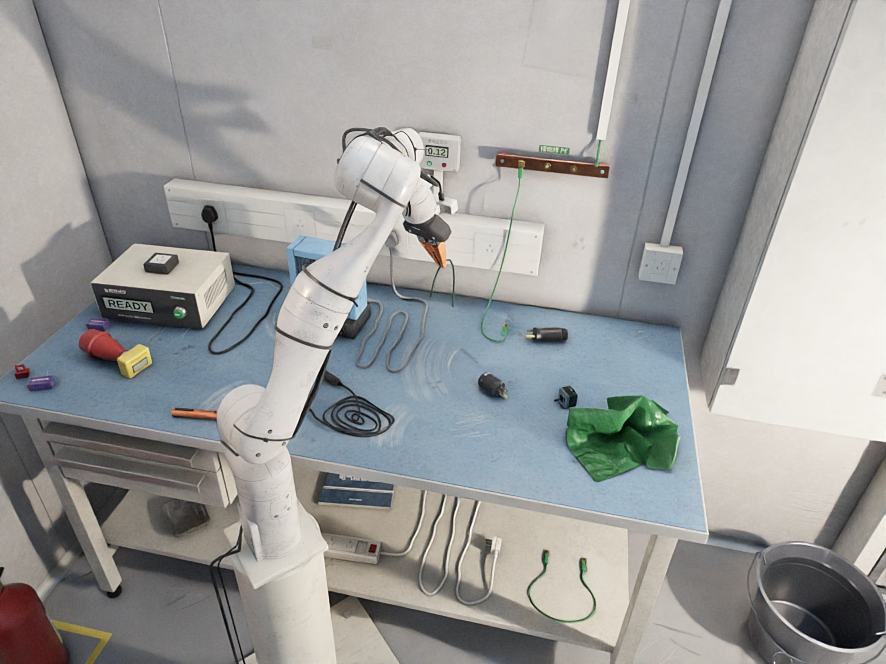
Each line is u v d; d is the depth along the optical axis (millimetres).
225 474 1508
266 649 1263
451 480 1264
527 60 1429
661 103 1421
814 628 1891
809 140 1195
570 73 1426
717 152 1454
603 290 1705
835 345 1412
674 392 1494
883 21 1074
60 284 1804
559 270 1699
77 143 1790
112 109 1709
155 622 1846
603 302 1725
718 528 2098
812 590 1899
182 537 1817
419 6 1414
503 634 1847
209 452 1432
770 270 1348
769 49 1323
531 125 1506
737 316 1459
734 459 1928
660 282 1619
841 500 1930
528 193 1599
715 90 1385
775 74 1346
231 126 1665
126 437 1454
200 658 1769
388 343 1609
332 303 938
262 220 1738
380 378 1501
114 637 1809
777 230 1299
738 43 1328
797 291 1361
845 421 1514
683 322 1709
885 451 1803
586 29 1371
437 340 1625
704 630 1877
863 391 1460
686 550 2091
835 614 1860
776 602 1952
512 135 1528
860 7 1069
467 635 1841
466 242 1648
